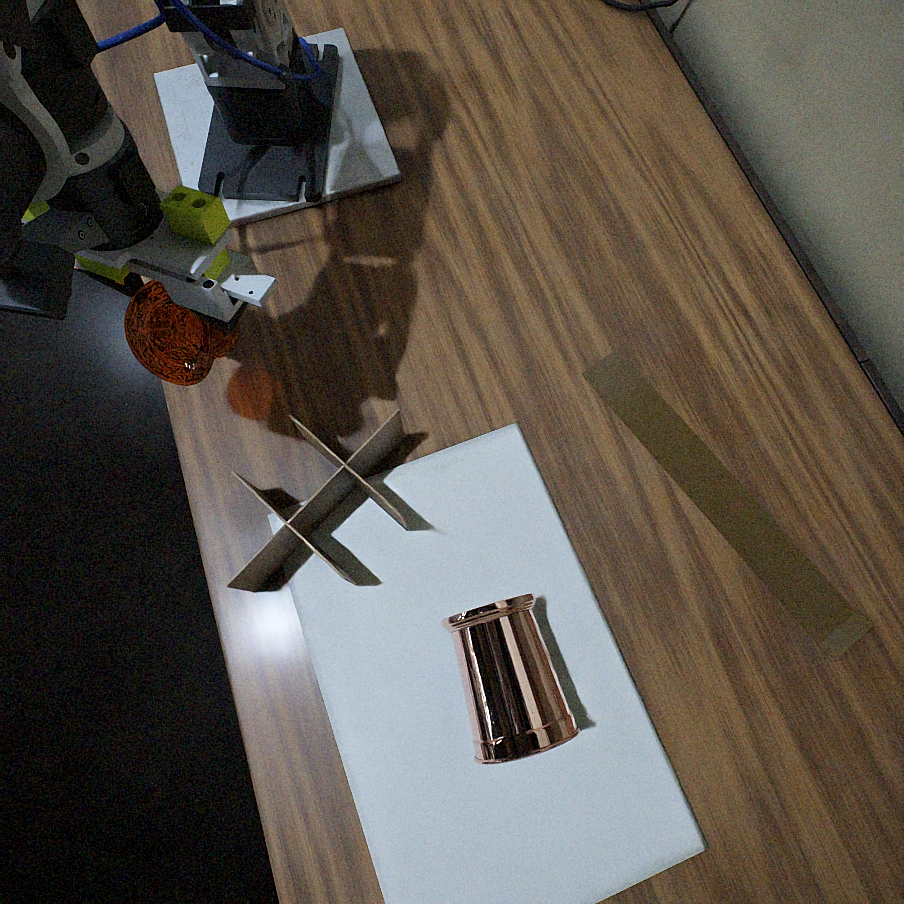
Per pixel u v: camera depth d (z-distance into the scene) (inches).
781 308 23.56
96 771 49.86
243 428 21.79
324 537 20.60
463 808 18.18
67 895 47.22
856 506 21.19
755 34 24.34
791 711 19.14
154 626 53.39
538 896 17.52
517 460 21.53
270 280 14.47
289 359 22.64
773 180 25.91
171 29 19.06
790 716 19.09
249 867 47.94
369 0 28.29
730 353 22.94
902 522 21.04
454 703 19.06
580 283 23.79
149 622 53.48
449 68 27.08
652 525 20.90
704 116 26.43
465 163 25.49
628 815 18.17
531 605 17.82
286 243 24.18
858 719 19.09
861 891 17.68
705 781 18.50
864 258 22.81
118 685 51.88
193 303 14.78
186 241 13.98
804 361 22.88
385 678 19.26
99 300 63.20
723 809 18.28
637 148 25.85
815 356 22.95
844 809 18.32
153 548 55.46
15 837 48.36
